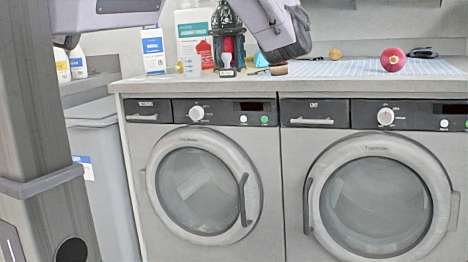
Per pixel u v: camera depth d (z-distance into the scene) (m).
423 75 1.062
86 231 0.599
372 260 1.195
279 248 1.365
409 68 1.204
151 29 1.489
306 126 1.212
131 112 1.457
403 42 1.566
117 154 1.524
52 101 0.553
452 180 1.081
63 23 0.550
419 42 1.540
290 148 1.254
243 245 1.420
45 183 0.533
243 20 0.677
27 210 0.512
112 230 1.578
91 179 1.548
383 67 1.140
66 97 1.812
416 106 1.069
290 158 1.263
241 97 1.276
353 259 1.214
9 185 0.516
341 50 1.674
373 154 1.114
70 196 0.571
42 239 0.532
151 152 1.424
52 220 0.546
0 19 0.475
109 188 1.524
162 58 1.517
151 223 1.567
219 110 1.313
